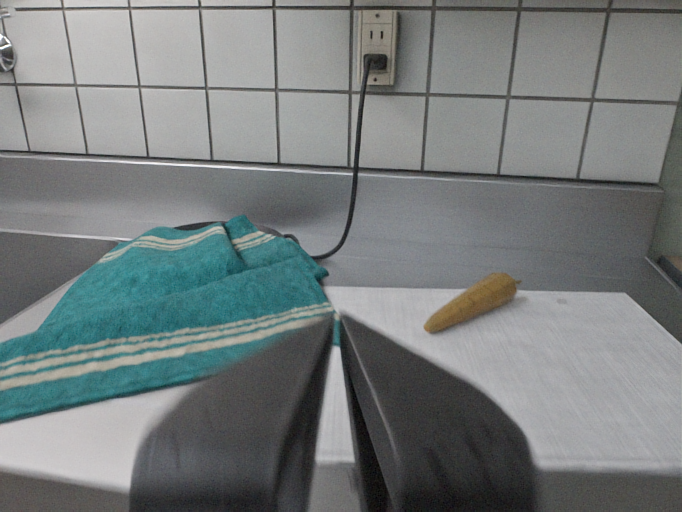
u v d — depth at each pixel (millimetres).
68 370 409
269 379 92
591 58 607
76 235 714
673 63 594
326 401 379
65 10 697
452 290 556
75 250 716
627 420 363
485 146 667
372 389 88
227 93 700
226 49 677
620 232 656
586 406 377
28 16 706
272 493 68
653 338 468
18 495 326
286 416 77
